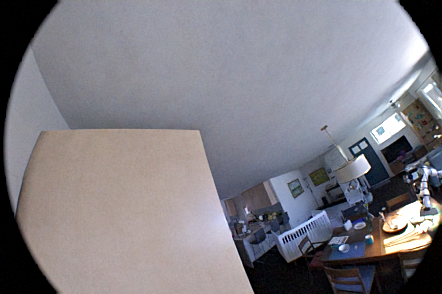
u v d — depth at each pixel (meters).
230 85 0.513
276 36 0.357
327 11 0.267
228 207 6.653
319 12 0.274
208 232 0.305
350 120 1.830
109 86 0.307
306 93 0.724
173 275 0.201
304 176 6.102
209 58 0.378
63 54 0.148
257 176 2.981
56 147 0.192
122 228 0.210
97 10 0.126
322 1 0.234
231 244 0.310
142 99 0.413
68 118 0.295
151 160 0.345
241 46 0.369
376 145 3.212
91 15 0.126
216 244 0.293
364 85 0.847
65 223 0.137
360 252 0.754
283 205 4.335
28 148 0.124
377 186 2.956
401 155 2.313
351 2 0.215
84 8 0.103
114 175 0.265
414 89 1.587
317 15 0.285
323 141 2.424
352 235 1.117
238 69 0.453
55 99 0.214
